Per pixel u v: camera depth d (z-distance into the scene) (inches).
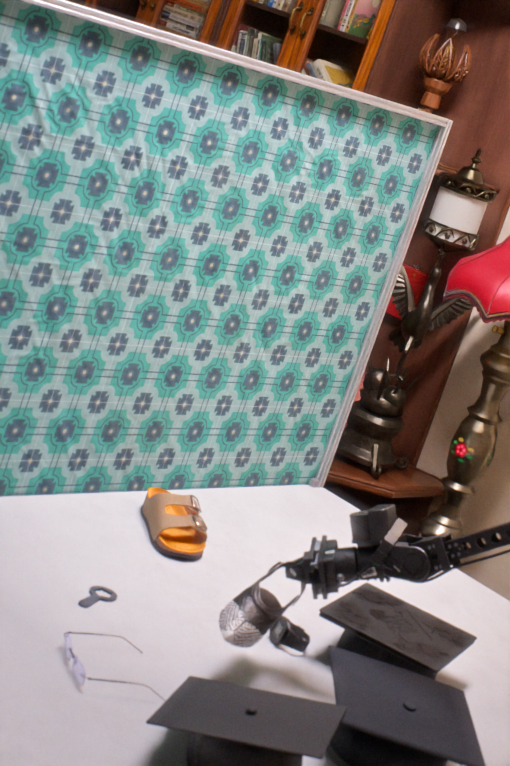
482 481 164.19
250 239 124.01
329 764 88.36
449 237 158.34
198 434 127.01
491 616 122.91
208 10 186.31
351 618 102.38
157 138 112.40
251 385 130.26
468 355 167.68
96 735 82.47
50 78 103.00
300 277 130.57
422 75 175.05
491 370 151.56
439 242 171.88
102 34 105.21
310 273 131.44
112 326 115.19
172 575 108.42
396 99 172.87
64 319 111.19
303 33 175.72
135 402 119.87
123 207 112.05
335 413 141.05
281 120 122.17
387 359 166.62
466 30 173.86
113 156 109.66
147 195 113.52
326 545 98.57
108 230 111.65
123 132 109.64
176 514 118.25
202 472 129.04
